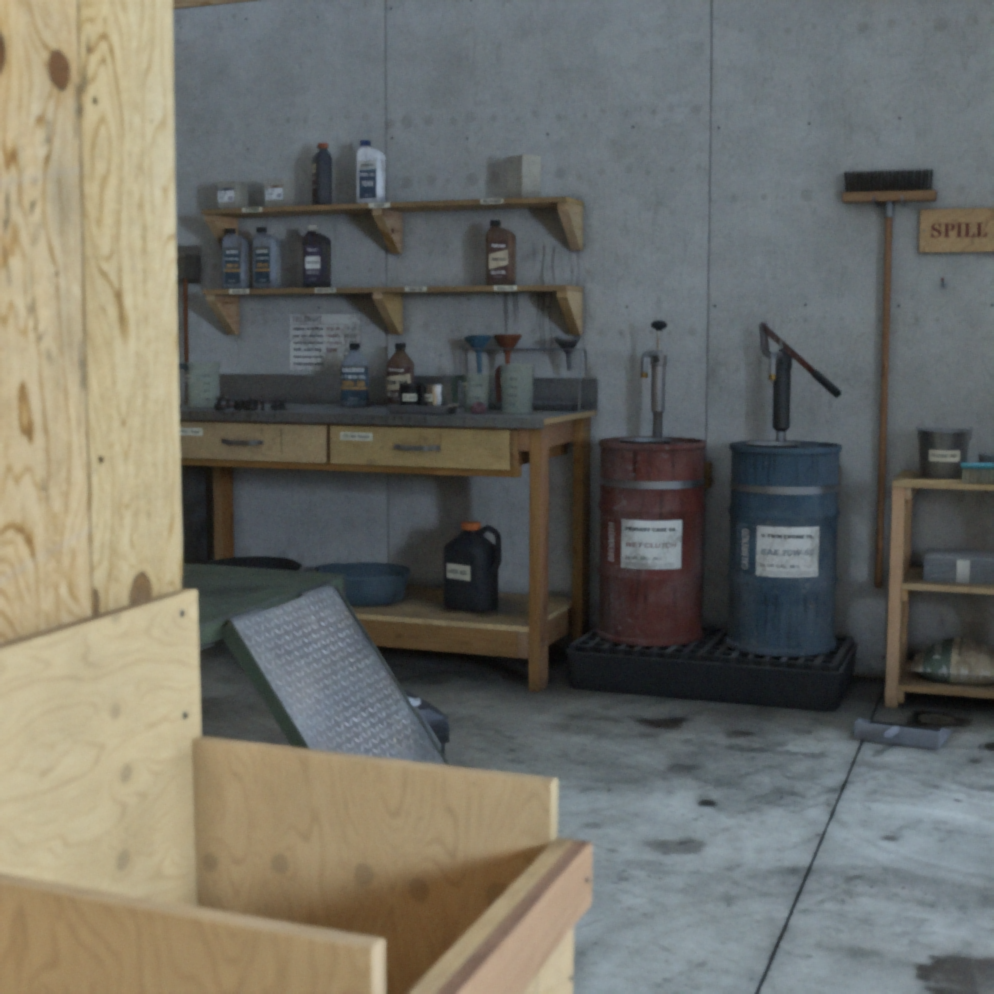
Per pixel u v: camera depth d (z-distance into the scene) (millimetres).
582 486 5039
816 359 4809
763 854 3211
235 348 5589
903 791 3650
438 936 1435
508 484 5246
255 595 3393
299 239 5443
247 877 1508
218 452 4985
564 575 5206
